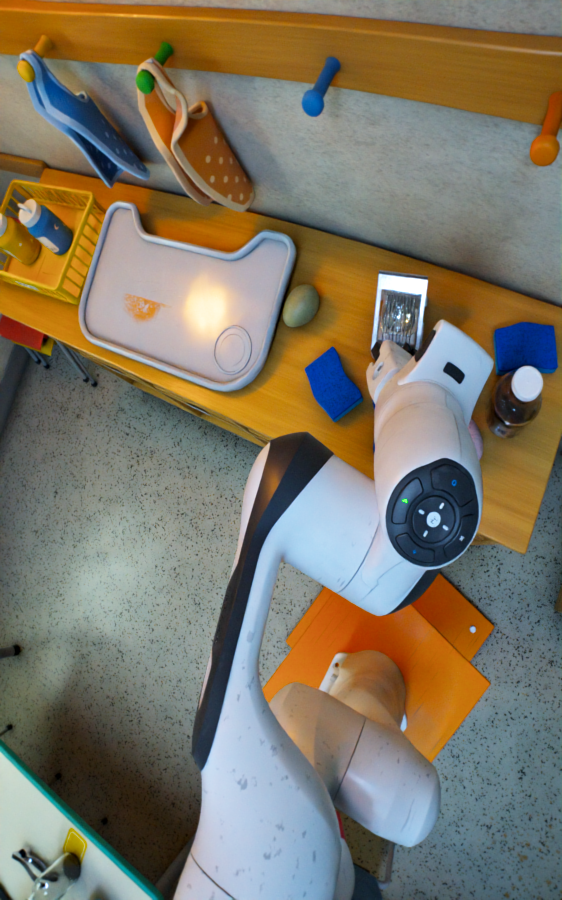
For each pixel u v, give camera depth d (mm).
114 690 1783
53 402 2089
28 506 2047
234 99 693
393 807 534
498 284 827
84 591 1890
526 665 1375
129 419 1945
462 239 761
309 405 880
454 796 1376
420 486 326
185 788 1638
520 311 788
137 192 1091
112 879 1158
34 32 703
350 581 402
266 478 398
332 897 302
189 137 704
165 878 1229
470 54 444
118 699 1772
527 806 1312
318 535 392
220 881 285
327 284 905
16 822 1272
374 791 543
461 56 450
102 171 919
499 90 464
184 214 1036
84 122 778
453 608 1458
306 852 293
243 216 987
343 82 551
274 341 921
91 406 2017
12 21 701
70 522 1961
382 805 537
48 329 1110
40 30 692
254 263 918
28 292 1153
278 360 912
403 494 330
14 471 2103
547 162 430
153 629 1772
